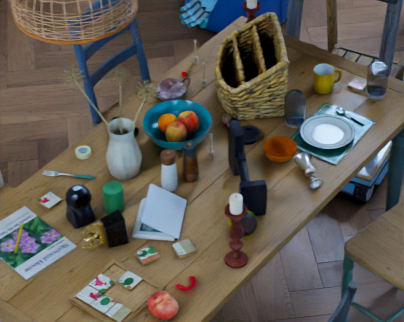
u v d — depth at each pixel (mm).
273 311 4665
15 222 3998
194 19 4005
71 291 3761
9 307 3716
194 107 4343
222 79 4390
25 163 5379
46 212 4040
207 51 4722
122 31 4878
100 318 3662
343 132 4299
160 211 3953
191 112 4271
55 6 6344
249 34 4528
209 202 4056
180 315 3672
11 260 3864
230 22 6035
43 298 3741
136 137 4329
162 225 3914
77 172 4192
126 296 3731
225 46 4526
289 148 4225
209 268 3821
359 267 4833
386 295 4713
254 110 4347
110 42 6078
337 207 5105
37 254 3881
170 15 6250
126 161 4087
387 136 4295
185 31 6135
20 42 6100
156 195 3994
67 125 5578
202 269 3818
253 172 4167
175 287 3762
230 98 4329
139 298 3724
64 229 3975
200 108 4328
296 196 4067
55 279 3802
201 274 3801
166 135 4232
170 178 4063
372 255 4253
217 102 4473
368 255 4253
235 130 4023
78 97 5738
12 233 3959
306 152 4149
